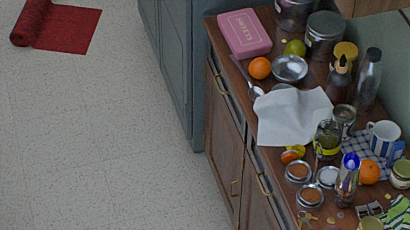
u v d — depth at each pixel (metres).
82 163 3.556
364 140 2.552
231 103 2.853
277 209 2.555
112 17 4.195
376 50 2.468
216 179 3.376
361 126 2.595
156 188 3.471
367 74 2.488
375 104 2.660
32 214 3.373
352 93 2.609
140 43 4.068
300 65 2.746
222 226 3.347
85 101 3.801
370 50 2.468
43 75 3.910
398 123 2.614
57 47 4.036
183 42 3.126
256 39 2.792
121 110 3.766
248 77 2.712
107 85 3.872
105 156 3.584
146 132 3.679
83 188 3.466
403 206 2.379
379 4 2.104
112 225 3.343
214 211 3.396
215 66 2.974
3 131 3.672
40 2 4.130
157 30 3.620
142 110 3.768
